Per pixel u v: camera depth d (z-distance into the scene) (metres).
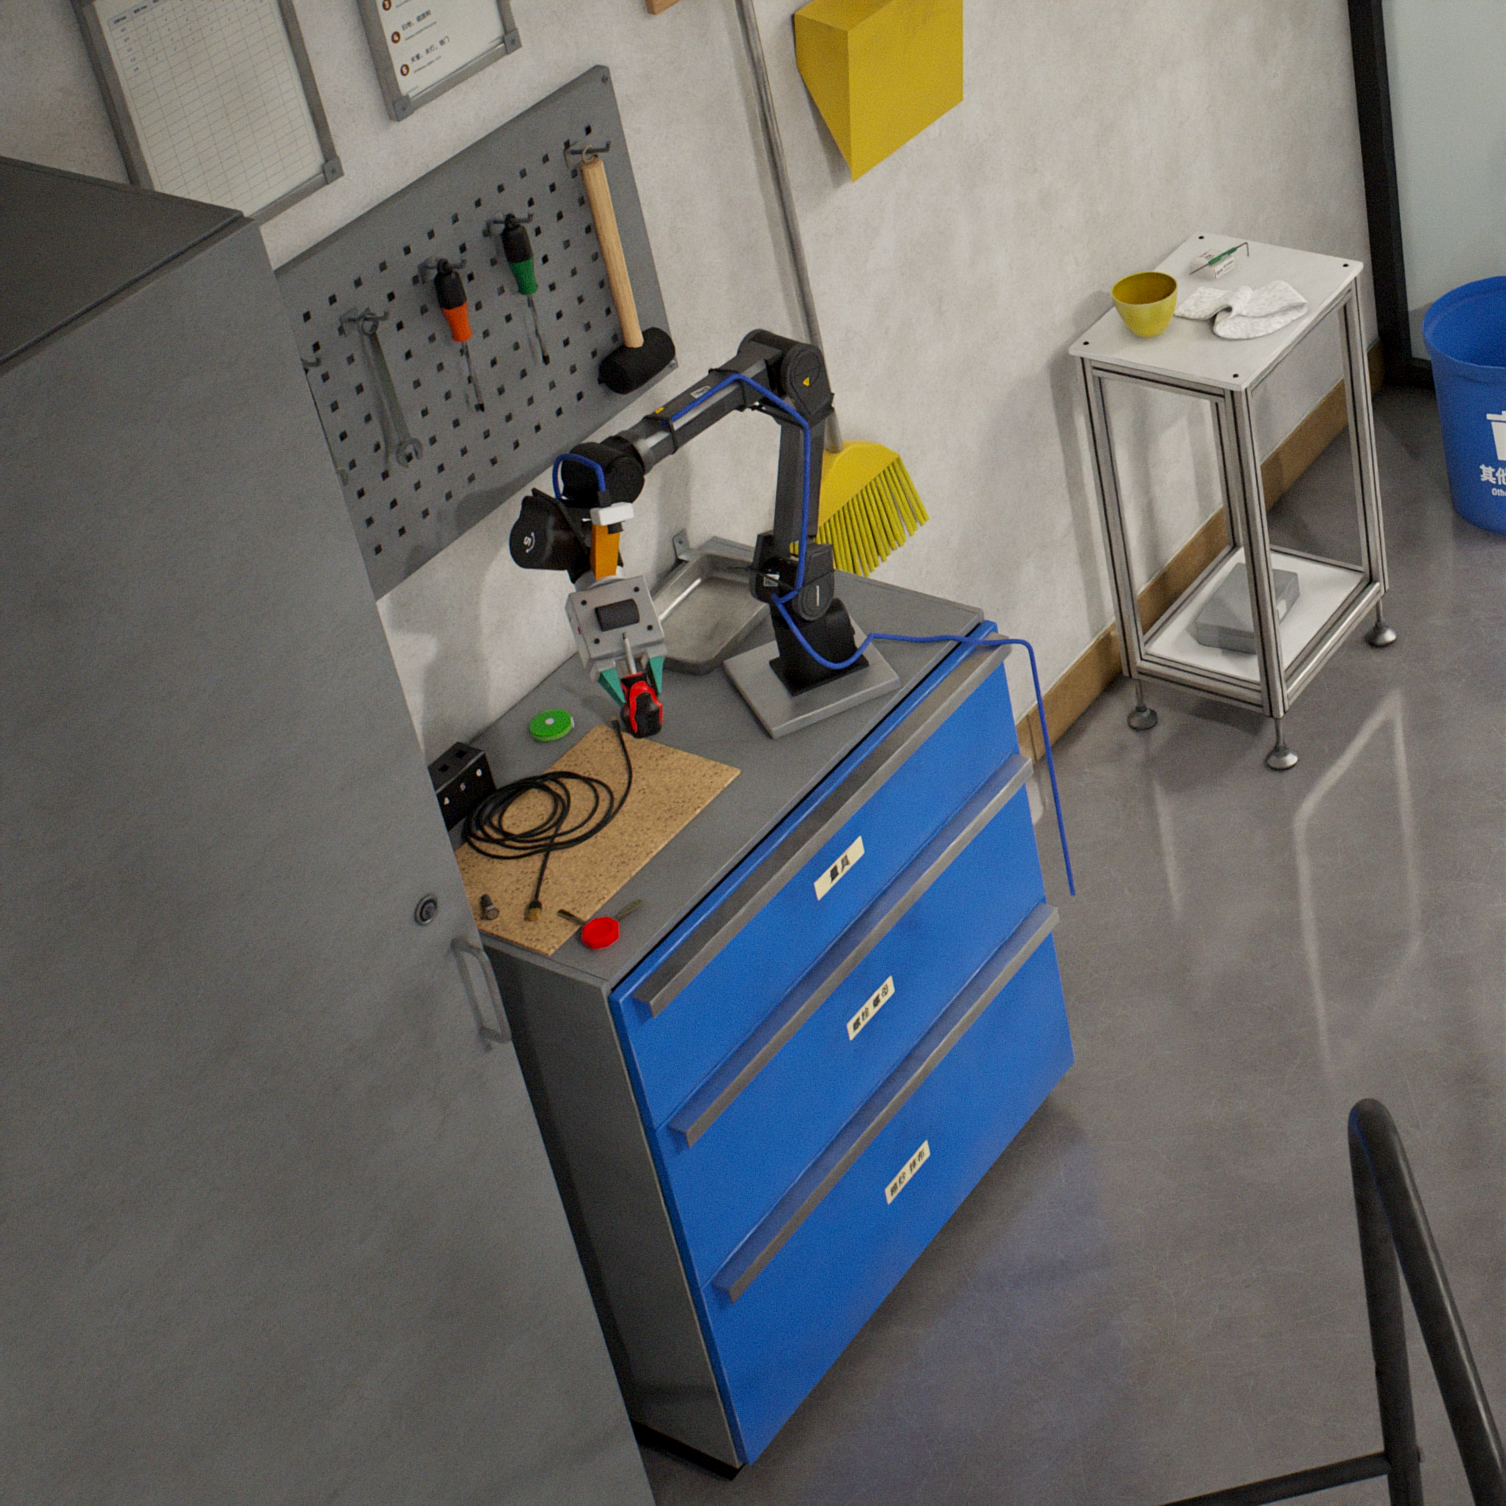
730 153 3.703
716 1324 3.322
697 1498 3.479
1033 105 4.295
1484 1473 1.921
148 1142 2.590
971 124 4.163
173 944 2.575
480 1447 3.069
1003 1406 3.552
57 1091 2.489
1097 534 4.676
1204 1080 3.991
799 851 3.254
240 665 2.587
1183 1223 3.775
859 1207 3.544
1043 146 4.338
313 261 3.097
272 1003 2.693
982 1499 3.439
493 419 3.380
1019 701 4.555
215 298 2.489
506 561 3.471
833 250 3.929
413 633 3.355
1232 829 4.438
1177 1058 4.032
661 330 3.559
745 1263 3.315
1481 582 4.926
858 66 3.764
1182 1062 4.024
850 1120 3.492
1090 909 4.313
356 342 3.171
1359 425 4.586
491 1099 2.987
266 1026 2.691
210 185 2.972
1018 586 4.493
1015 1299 3.694
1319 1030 4.052
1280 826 4.433
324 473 2.634
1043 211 4.369
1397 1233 2.106
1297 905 4.277
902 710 3.450
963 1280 3.728
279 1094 2.721
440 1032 2.901
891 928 3.498
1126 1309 3.663
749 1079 3.246
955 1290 3.715
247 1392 2.753
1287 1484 2.477
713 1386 3.378
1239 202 4.896
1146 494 4.793
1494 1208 3.747
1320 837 4.403
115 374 2.411
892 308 4.072
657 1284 3.325
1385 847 4.369
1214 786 4.530
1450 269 5.334
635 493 3.131
